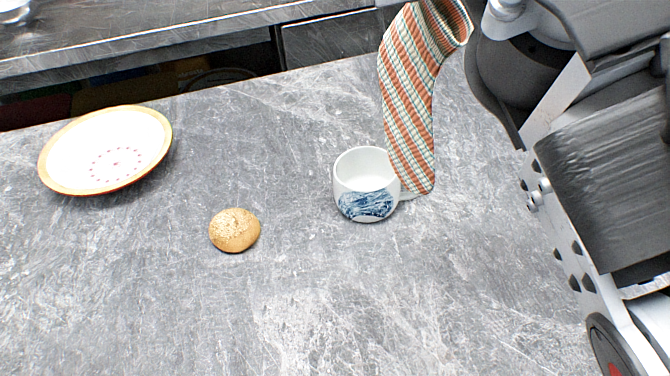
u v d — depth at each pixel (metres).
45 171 0.826
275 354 0.634
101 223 0.803
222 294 0.699
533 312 0.648
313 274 0.710
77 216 0.817
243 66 1.954
